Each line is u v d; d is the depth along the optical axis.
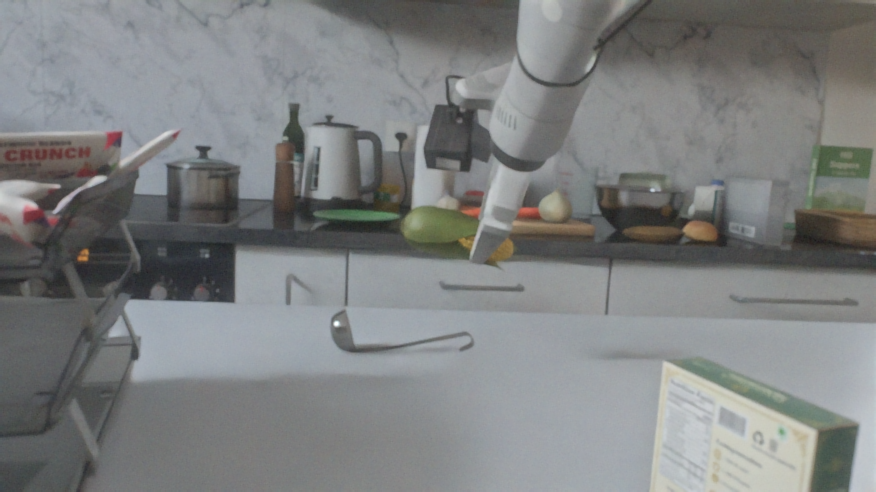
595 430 0.671
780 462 0.397
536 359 0.894
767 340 1.054
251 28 1.769
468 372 0.827
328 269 1.296
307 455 0.585
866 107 1.973
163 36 1.752
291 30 1.779
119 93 1.764
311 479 0.544
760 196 1.445
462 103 0.640
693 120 1.917
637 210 1.443
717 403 0.442
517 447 0.623
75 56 1.740
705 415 0.452
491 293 1.333
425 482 0.549
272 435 0.621
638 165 1.922
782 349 1.007
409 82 1.827
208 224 1.262
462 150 0.638
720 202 1.613
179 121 1.788
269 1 1.762
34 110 1.751
